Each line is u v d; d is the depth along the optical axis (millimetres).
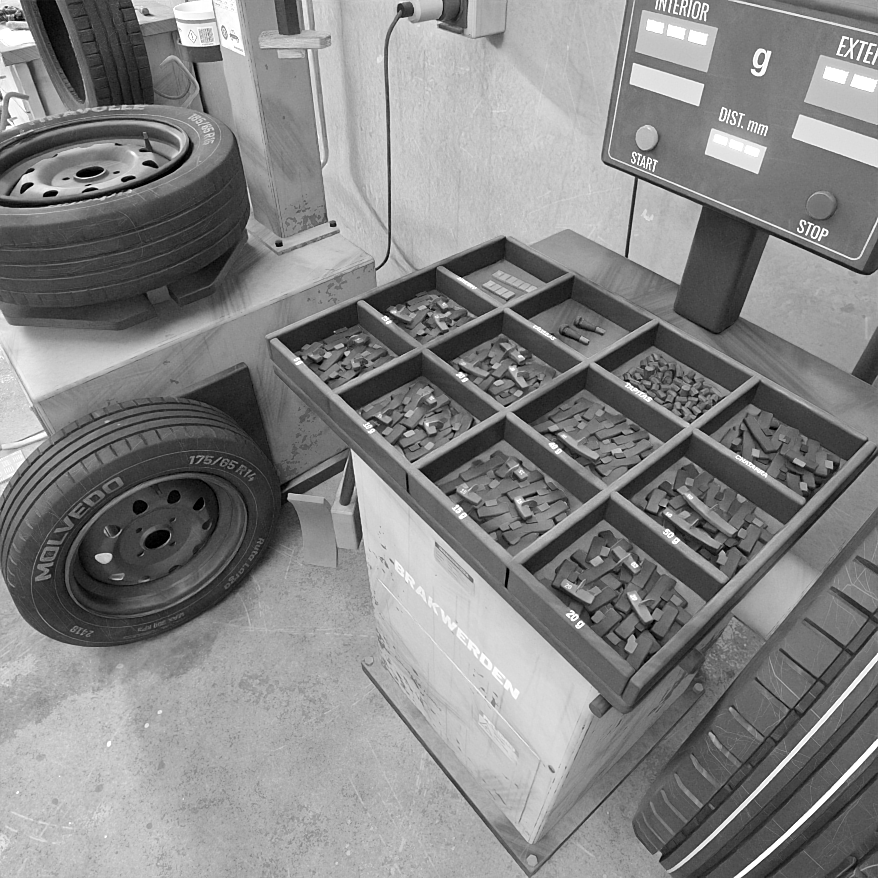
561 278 929
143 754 1341
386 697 1410
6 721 1383
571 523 624
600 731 869
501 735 1006
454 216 1711
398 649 1251
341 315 886
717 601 563
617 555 625
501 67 1355
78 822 1245
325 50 1814
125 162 1350
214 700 1426
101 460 1159
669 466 721
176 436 1235
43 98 2255
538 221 1482
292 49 1030
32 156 1365
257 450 1399
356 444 756
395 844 1228
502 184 1517
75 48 1662
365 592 1622
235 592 1620
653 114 783
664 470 717
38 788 1288
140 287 1202
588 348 880
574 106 1259
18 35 2199
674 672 1053
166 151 1400
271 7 1281
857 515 1181
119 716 1397
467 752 1209
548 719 838
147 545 1559
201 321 1376
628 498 688
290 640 1529
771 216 728
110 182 1238
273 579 1647
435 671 1125
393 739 1370
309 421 1727
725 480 704
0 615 1565
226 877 1185
